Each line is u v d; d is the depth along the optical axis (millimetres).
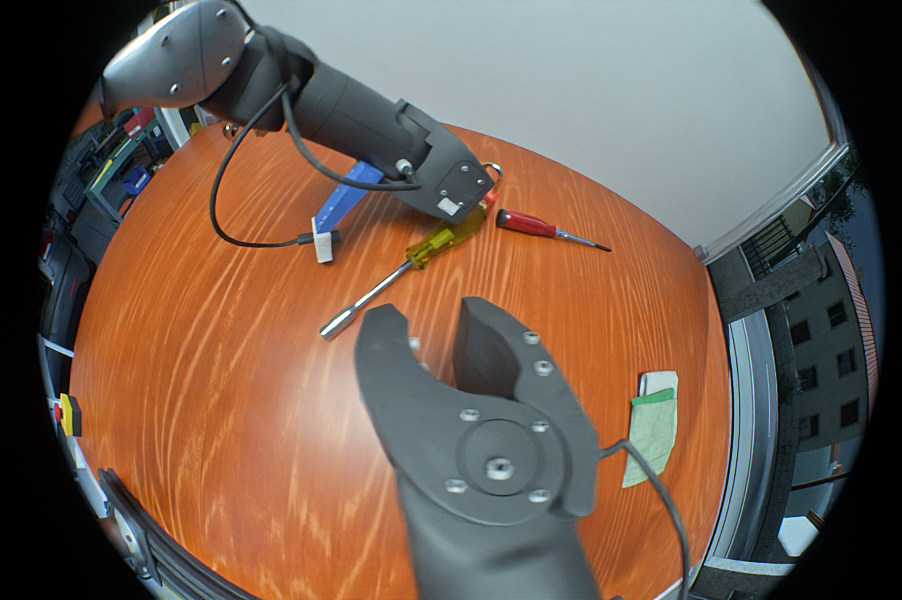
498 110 368
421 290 259
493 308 130
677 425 269
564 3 141
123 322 109
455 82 324
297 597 76
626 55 188
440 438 62
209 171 247
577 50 216
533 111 354
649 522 191
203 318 177
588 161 423
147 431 86
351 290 240
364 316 116
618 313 318
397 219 288
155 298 152
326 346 212
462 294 268
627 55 187
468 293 270
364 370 79
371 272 253
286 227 248
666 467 235
